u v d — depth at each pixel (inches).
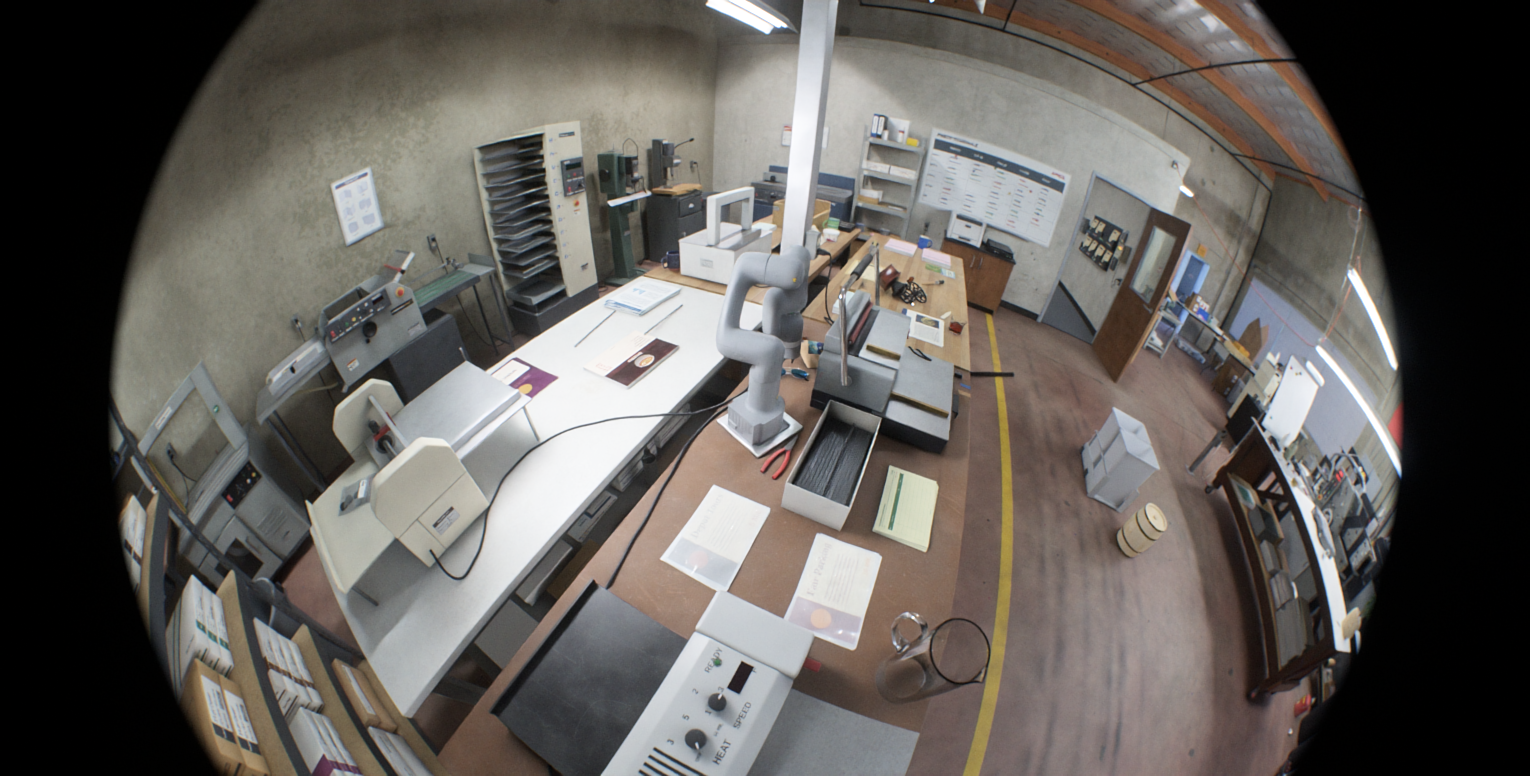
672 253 74.66
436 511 24.99
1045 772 33.15
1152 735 29.63
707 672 19.10
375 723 24.82
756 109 161.88
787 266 33.32
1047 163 116.61
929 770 38.21
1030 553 67.72
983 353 129.89
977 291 153.74
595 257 146.20
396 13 27.77
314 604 39.25
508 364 48.14
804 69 36.40
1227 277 160.78
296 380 40.73
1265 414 50.60
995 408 105.03
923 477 37.71
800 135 42.77
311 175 35.57
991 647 53.22
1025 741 38.72
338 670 26.61
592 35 86.67
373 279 62.12
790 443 40.21
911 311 68.17
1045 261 144.28
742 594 28.10
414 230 72.32
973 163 134.71
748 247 68.75
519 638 41.88
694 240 68.31
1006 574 64.35
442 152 68.43
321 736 12.39
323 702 17.57
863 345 41.33
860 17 213.80
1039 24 144.14
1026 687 46.35
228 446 28.94
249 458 30.27
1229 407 134.40
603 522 61.39
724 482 36.32
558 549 53.51
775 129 165.70
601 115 112.73
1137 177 93.59
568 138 86.60
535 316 106.50
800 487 34.36
